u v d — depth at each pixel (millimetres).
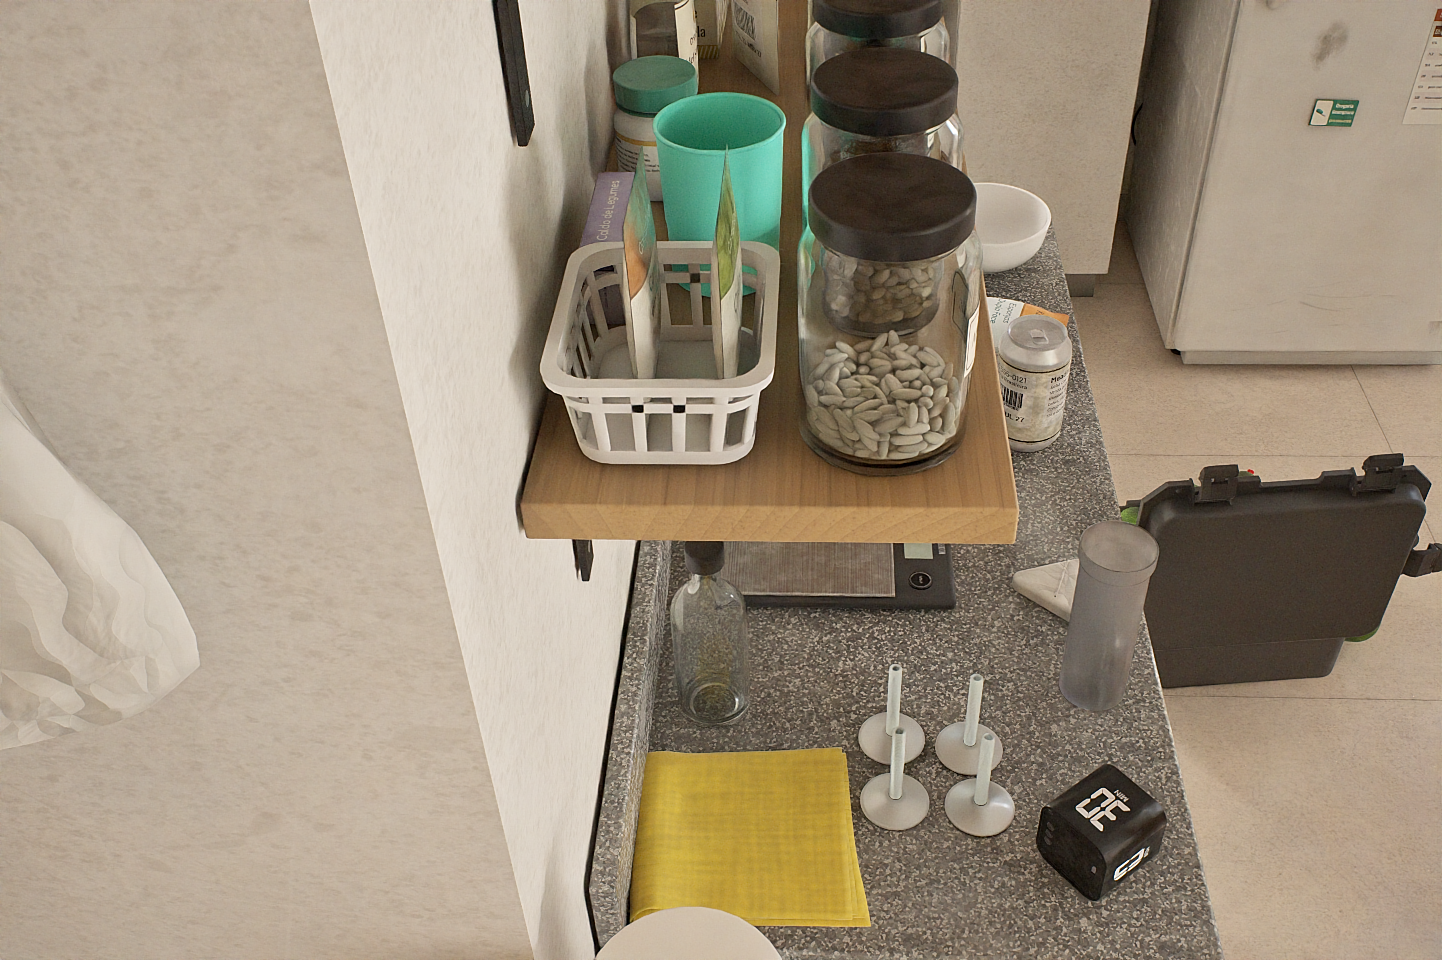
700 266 822
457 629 596
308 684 623
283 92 438
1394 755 2155
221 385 516
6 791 691
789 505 692
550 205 791
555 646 817
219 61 432
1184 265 2789
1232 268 2705
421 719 635
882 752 1068
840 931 960
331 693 627
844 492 698
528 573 740
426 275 545
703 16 1073
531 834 752
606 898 918
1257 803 2099
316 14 424
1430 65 2420
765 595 1188
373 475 540
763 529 702
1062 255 3004
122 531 499
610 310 814
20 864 733
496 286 662
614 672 1052
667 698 1125
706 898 978
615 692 1058
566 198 840
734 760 1068
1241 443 2737
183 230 473
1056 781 1047
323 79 434
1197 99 2680
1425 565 2048
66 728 557
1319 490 1963
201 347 505
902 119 714
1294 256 2679
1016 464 1327
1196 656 2223
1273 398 2841
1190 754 2173
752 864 999
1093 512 1271
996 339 1435
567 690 857
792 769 1061
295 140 448
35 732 553
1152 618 2078
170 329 500
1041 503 1284
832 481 705
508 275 687
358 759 657
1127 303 3122
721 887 985
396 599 584
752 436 716
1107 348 2996
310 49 428
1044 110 2792
